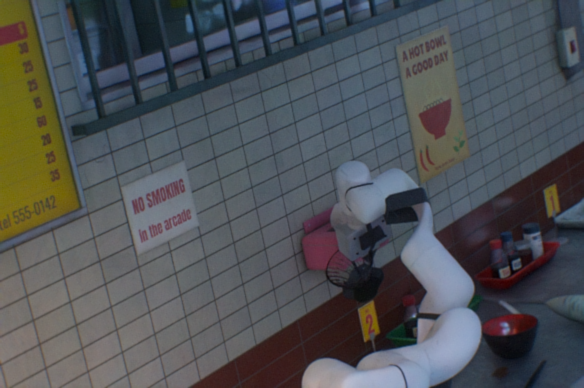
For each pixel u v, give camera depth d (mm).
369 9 3516
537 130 4204
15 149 2603
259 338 3169
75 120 2729
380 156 3551
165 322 2926
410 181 2868
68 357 2712
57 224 2678
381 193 2852
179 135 2963
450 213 3813
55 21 2689
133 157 2854
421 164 3692
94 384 2766
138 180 2859
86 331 2749
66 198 2703
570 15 4375
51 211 2672
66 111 2710
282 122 3238
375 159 3533
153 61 2972
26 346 2628
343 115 3426
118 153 2821
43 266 2662
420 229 2806
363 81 3494
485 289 3777
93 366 2764
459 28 3855
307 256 3283
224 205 3076
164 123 2927
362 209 2841
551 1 4278
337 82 3407
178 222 2952
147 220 2879
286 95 3250
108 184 2798
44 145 2659
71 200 2713
